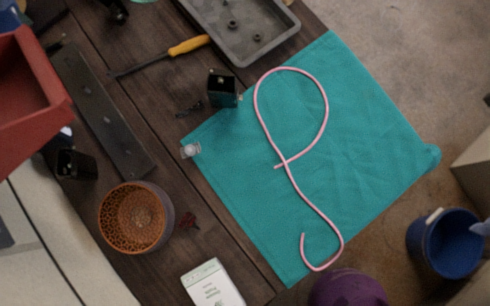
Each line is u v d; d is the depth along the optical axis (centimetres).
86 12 63.5
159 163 59.3
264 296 56.1
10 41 28.1
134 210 56.3
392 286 137.2
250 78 61.2
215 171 58.9
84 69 60.1
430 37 152.6
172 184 58.8
